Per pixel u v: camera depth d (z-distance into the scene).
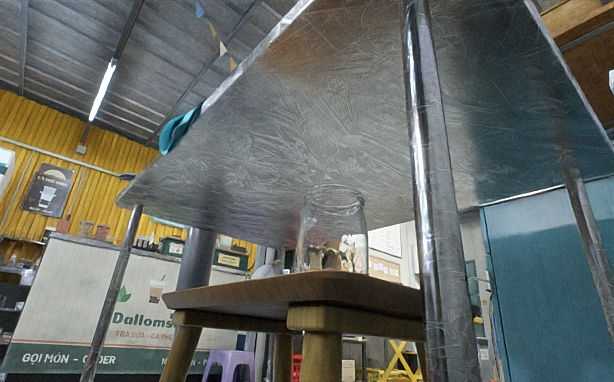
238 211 0.977
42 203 4.037
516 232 0.895
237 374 2.947
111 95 4.126
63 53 3.557
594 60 1.029
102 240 2.366
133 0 2.896
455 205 0.222
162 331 2.451
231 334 2.778
